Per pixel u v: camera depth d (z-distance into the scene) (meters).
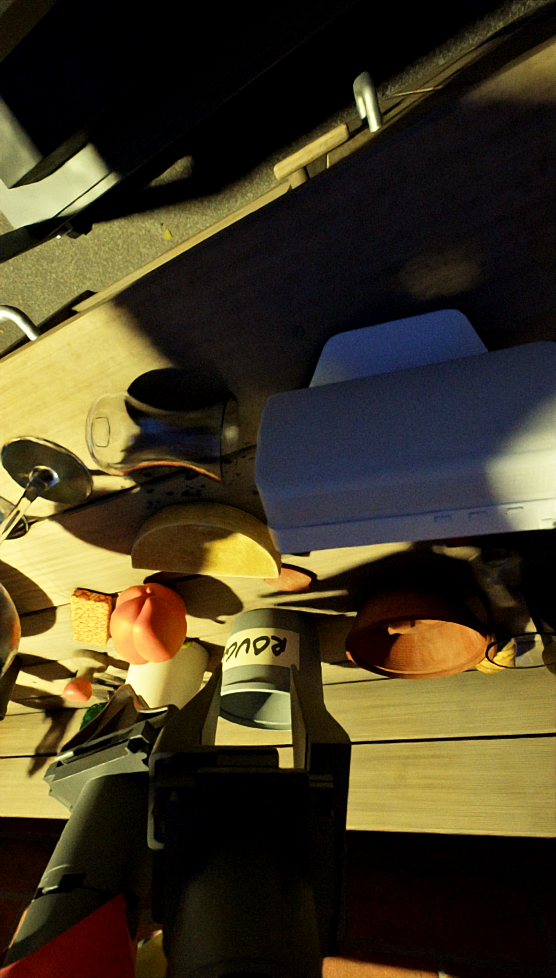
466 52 0.559
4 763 0.767
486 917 0.440
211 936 0.136
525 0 0.669
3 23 0.158
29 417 0.295
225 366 0.254
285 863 0.163
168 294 0.226
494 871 0.463
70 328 0.245
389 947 0.459
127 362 0.258
